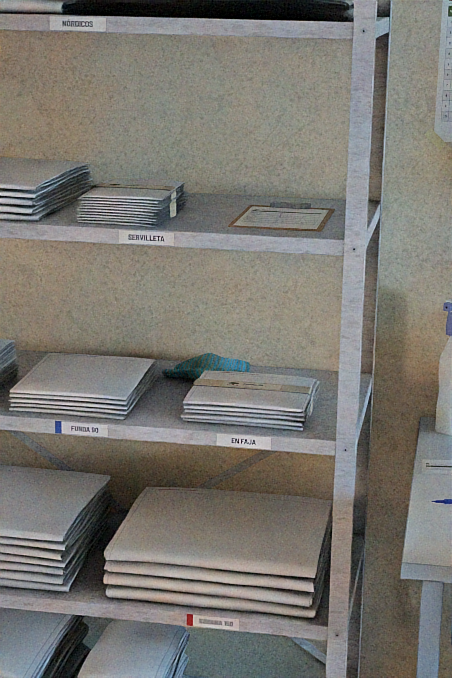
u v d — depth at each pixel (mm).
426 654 2124
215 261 2787
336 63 2642
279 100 2680
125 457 2935
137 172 2768
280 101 2680
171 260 2803
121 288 2838
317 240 2272
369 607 2922
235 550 2510
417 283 2723
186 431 2402
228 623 2483
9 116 2787
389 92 2638
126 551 2507
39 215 2385
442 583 2089
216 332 2825
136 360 2675
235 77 2684
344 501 2379
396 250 2714
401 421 2803
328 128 2676
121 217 2358
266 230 2337
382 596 2910
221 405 2428
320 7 2179
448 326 2584
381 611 2919
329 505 2747
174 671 2689
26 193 2365
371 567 2898
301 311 2781
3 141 2803
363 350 2766
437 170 2659
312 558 2491
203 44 2678
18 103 2776
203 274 2799
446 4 2576
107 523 2882
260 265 2772
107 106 2745
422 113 2637
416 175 2669
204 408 2423
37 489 2741
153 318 2842
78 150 2779
